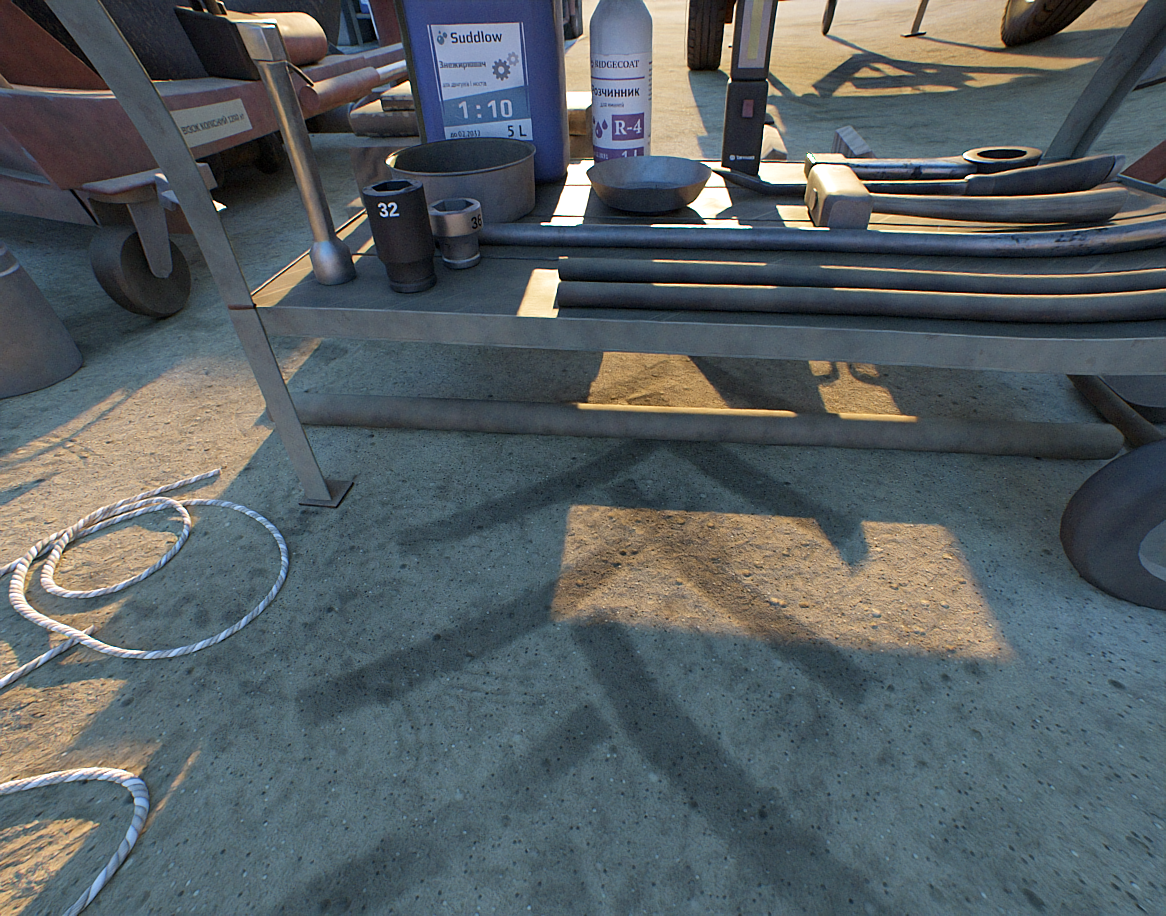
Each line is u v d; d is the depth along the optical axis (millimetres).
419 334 557
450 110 783
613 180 782
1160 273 505
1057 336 480
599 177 766
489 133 797
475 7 711
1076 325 492
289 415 639
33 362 917
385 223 532
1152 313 481
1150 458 489
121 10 1286
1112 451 708
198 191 498
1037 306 486
